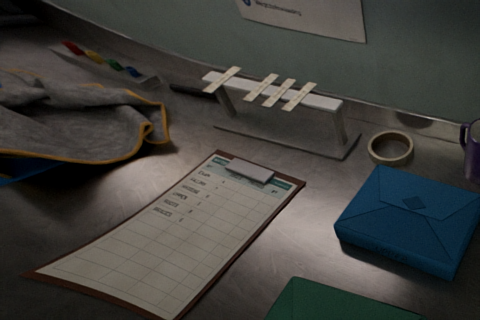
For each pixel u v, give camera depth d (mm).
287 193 636
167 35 912
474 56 637
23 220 614
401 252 515
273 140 719
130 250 571
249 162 689
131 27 948
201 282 533
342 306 461
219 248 569
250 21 771
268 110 780
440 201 562
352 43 713
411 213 552
